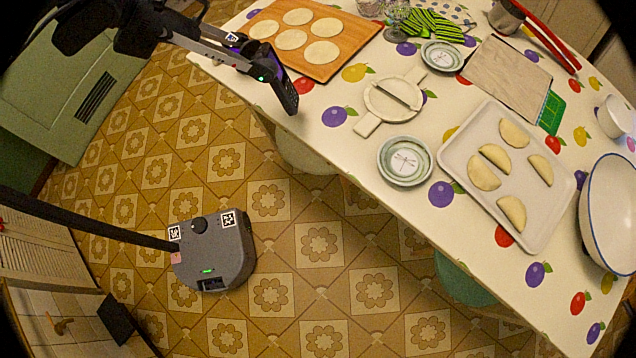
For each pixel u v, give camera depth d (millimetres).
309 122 562
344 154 535
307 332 1149
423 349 1066
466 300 707
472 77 550
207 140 1473
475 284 716
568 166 470
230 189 1375
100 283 1318
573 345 363
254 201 1343
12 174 1281
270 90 597
